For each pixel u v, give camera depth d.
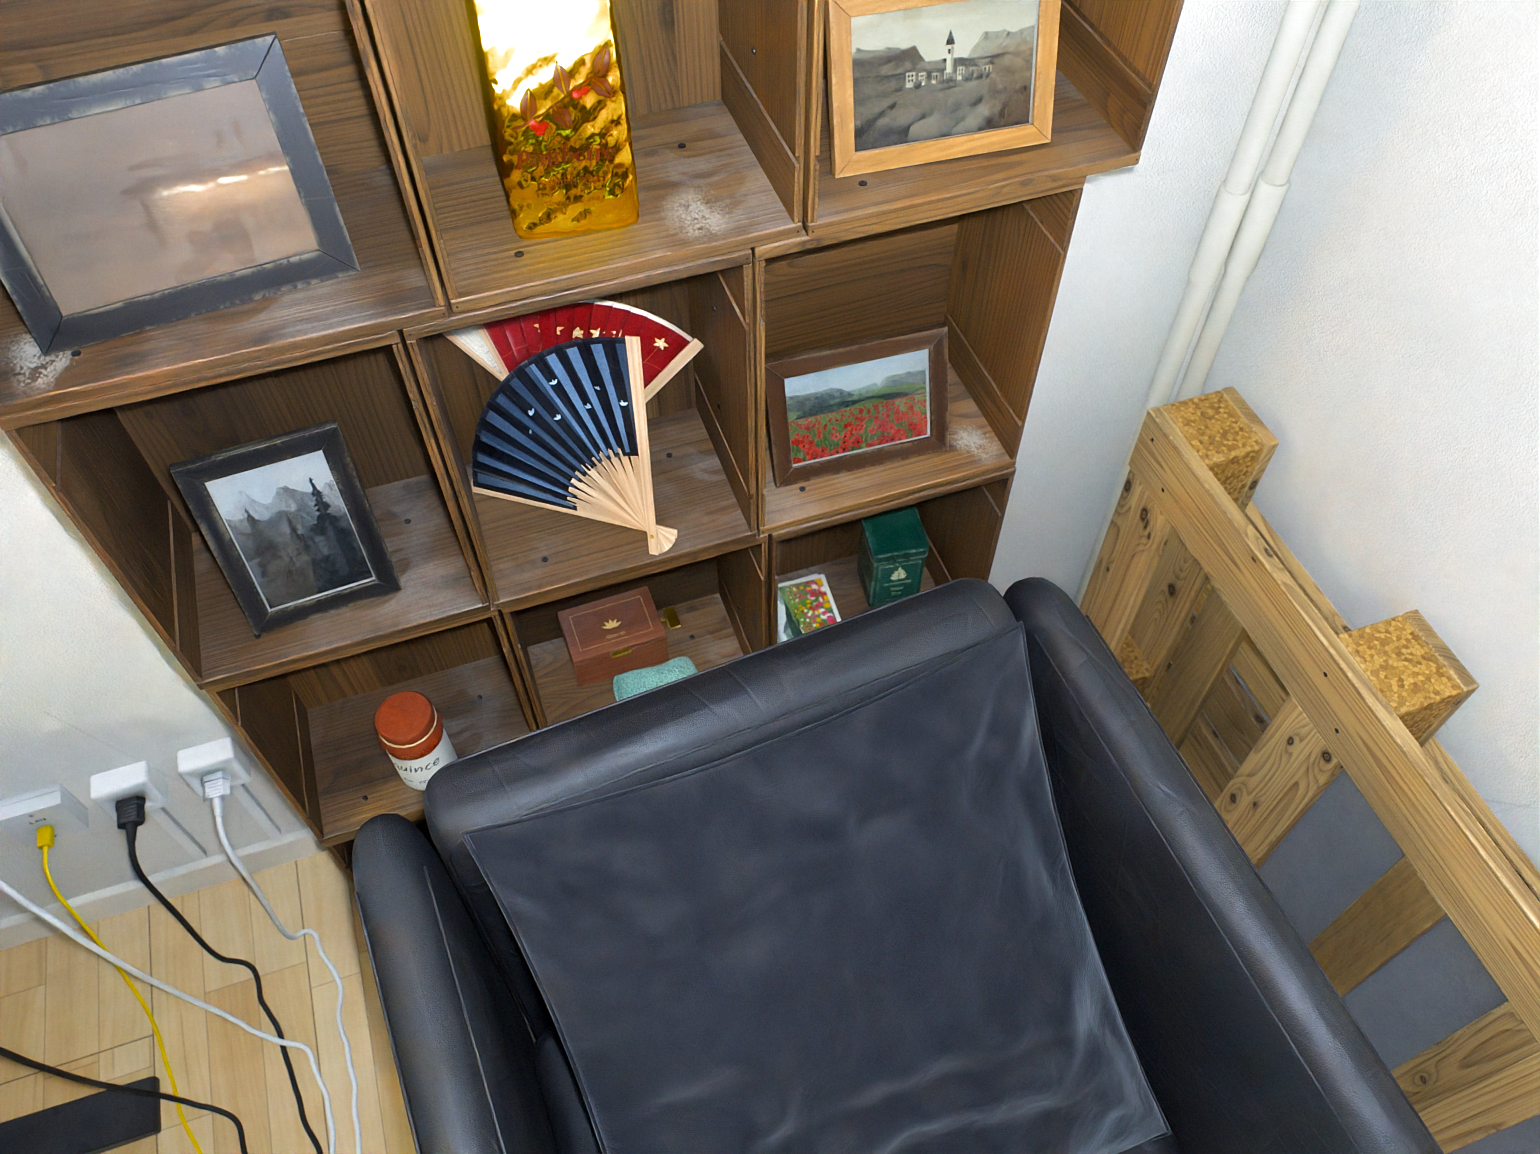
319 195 0.795
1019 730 1.007
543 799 0.933
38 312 0.765
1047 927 1.001
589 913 0.919
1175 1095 1.072
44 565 1.136
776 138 0.852
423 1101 0.825
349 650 1.075
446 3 0.835
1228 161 1.249
